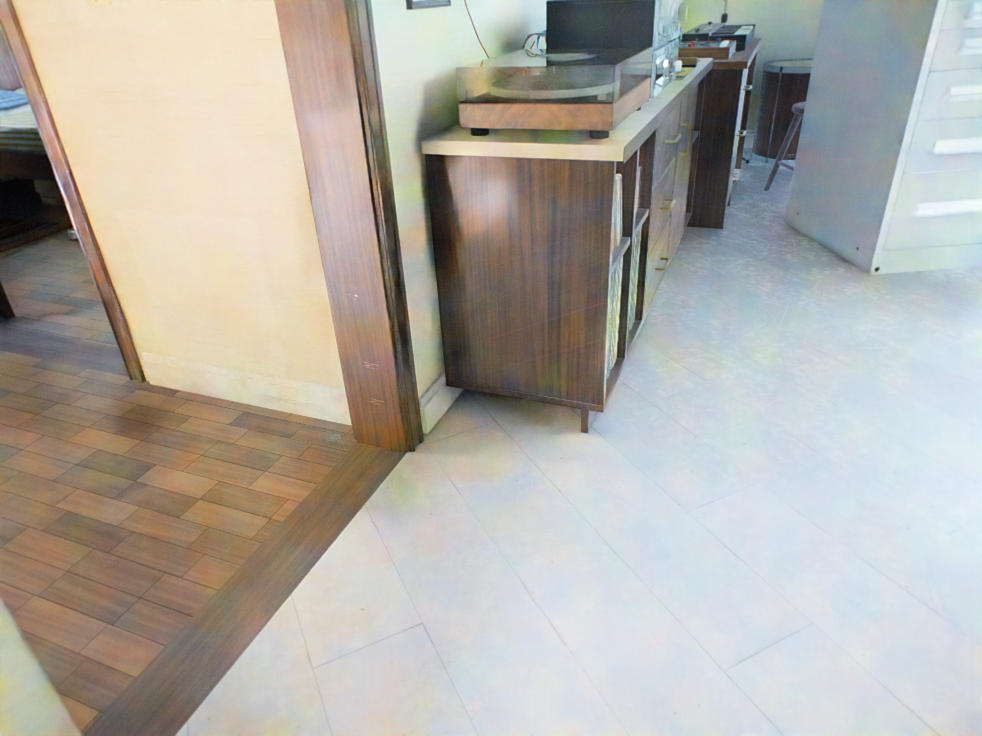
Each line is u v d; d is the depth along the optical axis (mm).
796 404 1818
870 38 2443
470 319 1703
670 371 2005
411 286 1604
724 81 2820
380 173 1379
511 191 1493
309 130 1361
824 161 2799
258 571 1383
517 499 1537
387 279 1478
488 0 1769
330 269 1516
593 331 1585
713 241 2975
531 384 1728
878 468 1568
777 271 2638
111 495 1625
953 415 1737
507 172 1475
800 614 1222
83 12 1531
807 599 1251
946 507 1444
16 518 1568
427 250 1654
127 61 1550
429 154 1526
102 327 2497
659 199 2048
